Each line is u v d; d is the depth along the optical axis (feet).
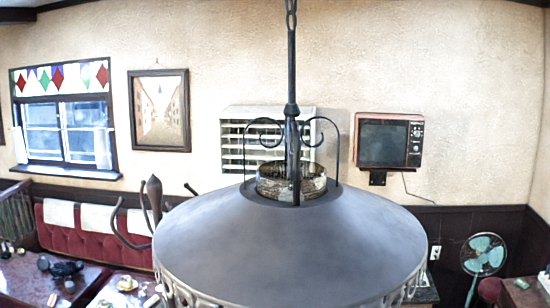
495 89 7.611
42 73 9.350
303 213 1.653
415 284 1.523
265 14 7.991
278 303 1.323
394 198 8.622
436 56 7.668
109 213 9.594
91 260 10.275
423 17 7.495
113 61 8.750
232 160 8.812
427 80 7.836
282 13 7.935
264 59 8.250
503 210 8.215
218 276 1.449
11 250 8.453
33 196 10.223
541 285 6.039
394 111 8.124
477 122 7.875
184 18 8.251
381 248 1.568
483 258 6.889
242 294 1.367
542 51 7.149
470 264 7.081
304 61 8.139
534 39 7.119
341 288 1.372
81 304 8.648
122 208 9.566
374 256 1.519
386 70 7.925
